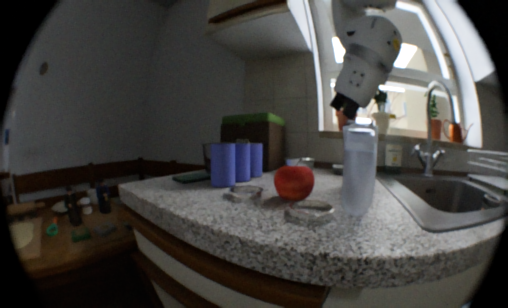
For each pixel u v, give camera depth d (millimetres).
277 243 151
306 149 707
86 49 584
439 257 68
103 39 695
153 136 1217
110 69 878
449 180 316
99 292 452
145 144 1292
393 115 444
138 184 344
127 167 1157
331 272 123
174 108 1069
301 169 265
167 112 1110
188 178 399
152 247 306
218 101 893
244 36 544
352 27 170
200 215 212
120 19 744
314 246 141
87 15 396
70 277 161
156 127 1189
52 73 357
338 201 264
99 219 414
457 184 287
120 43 870
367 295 121
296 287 137
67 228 269
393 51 140
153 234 226
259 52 683
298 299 124
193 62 967
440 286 64
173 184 369
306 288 134
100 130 922
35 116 307
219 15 426
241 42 591
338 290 137
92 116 833
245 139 585
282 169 272
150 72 1235
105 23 626
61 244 189
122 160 1140
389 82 649
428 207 167
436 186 351
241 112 835
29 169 291
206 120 940
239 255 165
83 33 473
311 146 696
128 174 1167
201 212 222
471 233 53
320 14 728
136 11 848
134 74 1112
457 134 369
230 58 838
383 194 278
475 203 159
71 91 596
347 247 131
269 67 740
